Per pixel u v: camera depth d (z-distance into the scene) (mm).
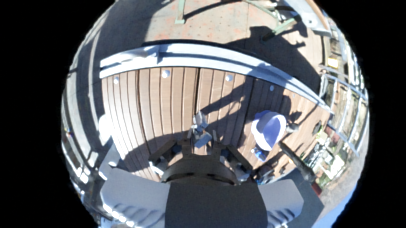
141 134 234
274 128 328
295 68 924
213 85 230
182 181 66
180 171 75
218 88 236
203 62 198
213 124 278
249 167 116
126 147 235
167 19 435
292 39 709
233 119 287
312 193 601
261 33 656
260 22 586
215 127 284
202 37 605
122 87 163
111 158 319
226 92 246
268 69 240
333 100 864
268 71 255
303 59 880
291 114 357
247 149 367
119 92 165
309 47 785
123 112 192
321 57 921
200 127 210
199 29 562
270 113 268
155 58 158
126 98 179
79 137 422
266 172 419
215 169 81
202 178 70
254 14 529
